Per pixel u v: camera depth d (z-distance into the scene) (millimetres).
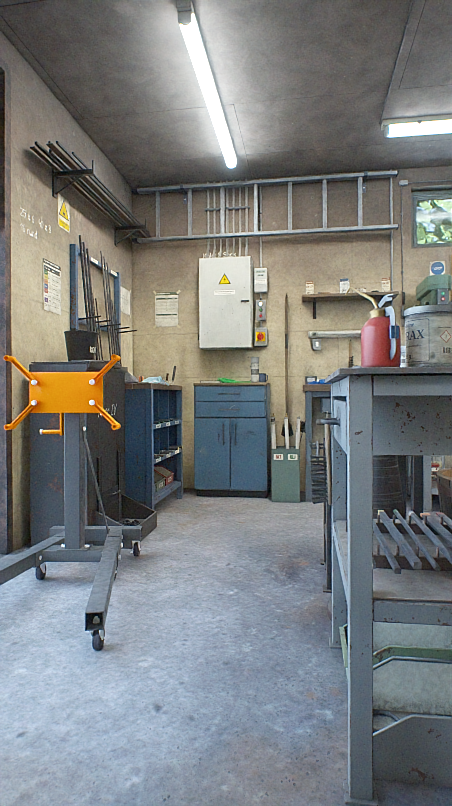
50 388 2063
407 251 4050
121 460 3077
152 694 1336
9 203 2558
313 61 2736
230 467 4263
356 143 3641
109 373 2894
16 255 2626
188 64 2756
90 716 1243
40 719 1231
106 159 3832
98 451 2734
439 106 3170
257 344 4151
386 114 3262
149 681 1397
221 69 2801
